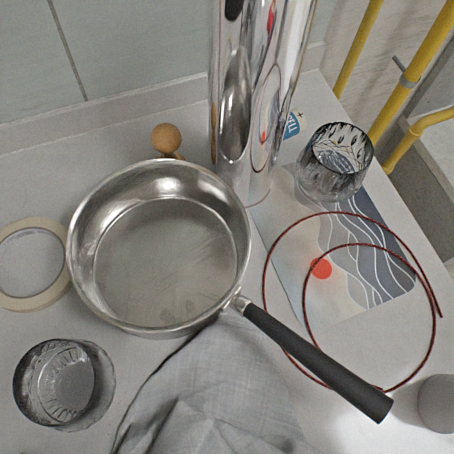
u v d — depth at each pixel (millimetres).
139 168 442
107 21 428
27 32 403
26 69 440
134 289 458
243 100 336
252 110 345
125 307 448
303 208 520
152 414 402
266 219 509
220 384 421
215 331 429
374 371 438
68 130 537
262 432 402
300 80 621
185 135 562
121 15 429
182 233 491
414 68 660
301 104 600
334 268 486
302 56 318
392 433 410
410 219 524
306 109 596
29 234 484
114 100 522
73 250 399
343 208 523
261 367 423
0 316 439
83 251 433
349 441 405
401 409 421
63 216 496
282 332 362
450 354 450
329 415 416
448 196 867
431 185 905
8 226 470
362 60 686
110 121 553
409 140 853
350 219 517
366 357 444
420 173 927
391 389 427
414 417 418
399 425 414
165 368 418
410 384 433
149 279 464
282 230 504
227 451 374
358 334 455
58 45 430
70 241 397
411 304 474
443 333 460
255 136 379
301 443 386
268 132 379
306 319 454
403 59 733
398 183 1013
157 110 570
